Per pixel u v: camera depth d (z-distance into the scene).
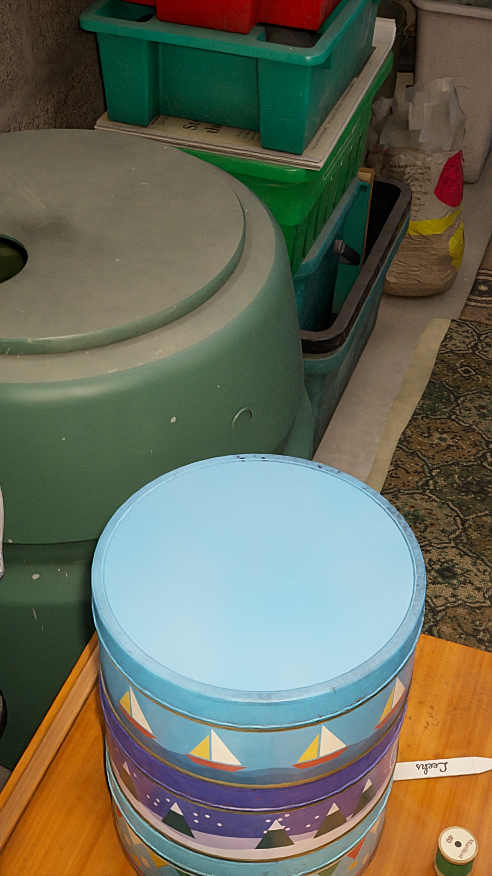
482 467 2.139
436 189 2.340
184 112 1.771
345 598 0.730
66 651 1.218
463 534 2.012
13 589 1.168
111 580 0.738
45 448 1.074
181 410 1.104
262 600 0.728
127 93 1.727
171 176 1.283
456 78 2.754
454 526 2.026
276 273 1.194
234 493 0.798
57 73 1.824
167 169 1.294
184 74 1.726
